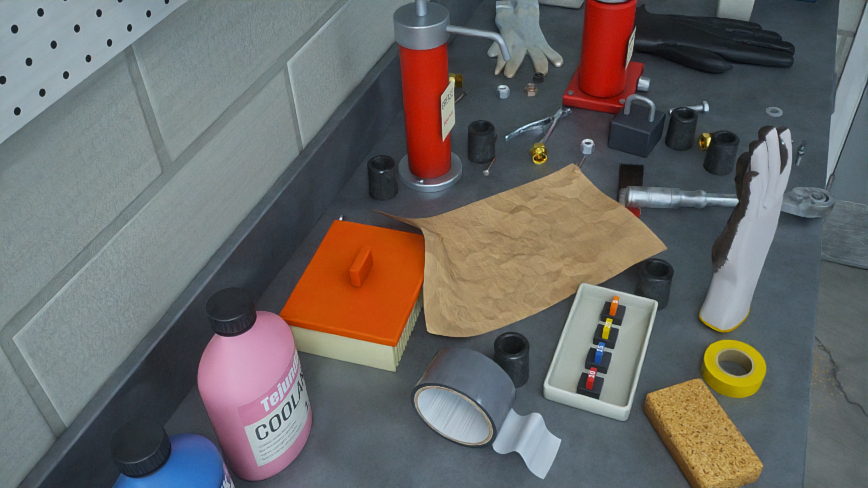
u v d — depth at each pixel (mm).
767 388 839
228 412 702
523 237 1024
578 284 953
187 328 835
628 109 1132
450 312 912
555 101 1251
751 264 836
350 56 1091
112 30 636
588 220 1038
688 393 804
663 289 903
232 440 732
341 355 884
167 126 763
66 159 655
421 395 793
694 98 1240
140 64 711
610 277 957
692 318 914
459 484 773
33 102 579
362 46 1119
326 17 1009
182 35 754
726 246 816
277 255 982
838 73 1866
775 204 809
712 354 851
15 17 549
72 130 654
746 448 755
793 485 757
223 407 698
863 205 2061
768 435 798
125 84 699
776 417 813
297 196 996
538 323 918
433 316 888
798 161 1104
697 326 905
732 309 874
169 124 766
